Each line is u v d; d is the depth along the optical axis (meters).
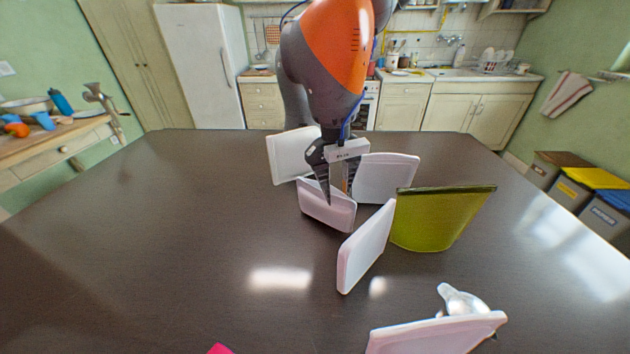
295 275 0.528
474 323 0.283
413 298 0.482
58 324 0.447
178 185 0.825
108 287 0.509
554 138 1.952
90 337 0.428
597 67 1.652
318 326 0.440
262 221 0.672
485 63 2.247
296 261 0.559
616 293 0.487
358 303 0.475
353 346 0.412
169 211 0.712
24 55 1.632
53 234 0.638
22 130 1.235
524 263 0.549
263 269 0.542
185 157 0.995
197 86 2.195
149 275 0.532
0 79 1.514
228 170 0.905
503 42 2.351
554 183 1.731
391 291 0.495
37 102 1.621
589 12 1.709
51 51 1.791
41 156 1.260
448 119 2.303
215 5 1.801
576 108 1.785
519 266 0.542
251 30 2.380
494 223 0.657
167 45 1.988
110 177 0.872
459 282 0.511
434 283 0.509
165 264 0.556
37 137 1.251
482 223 0.657
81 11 2.004
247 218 0.683
